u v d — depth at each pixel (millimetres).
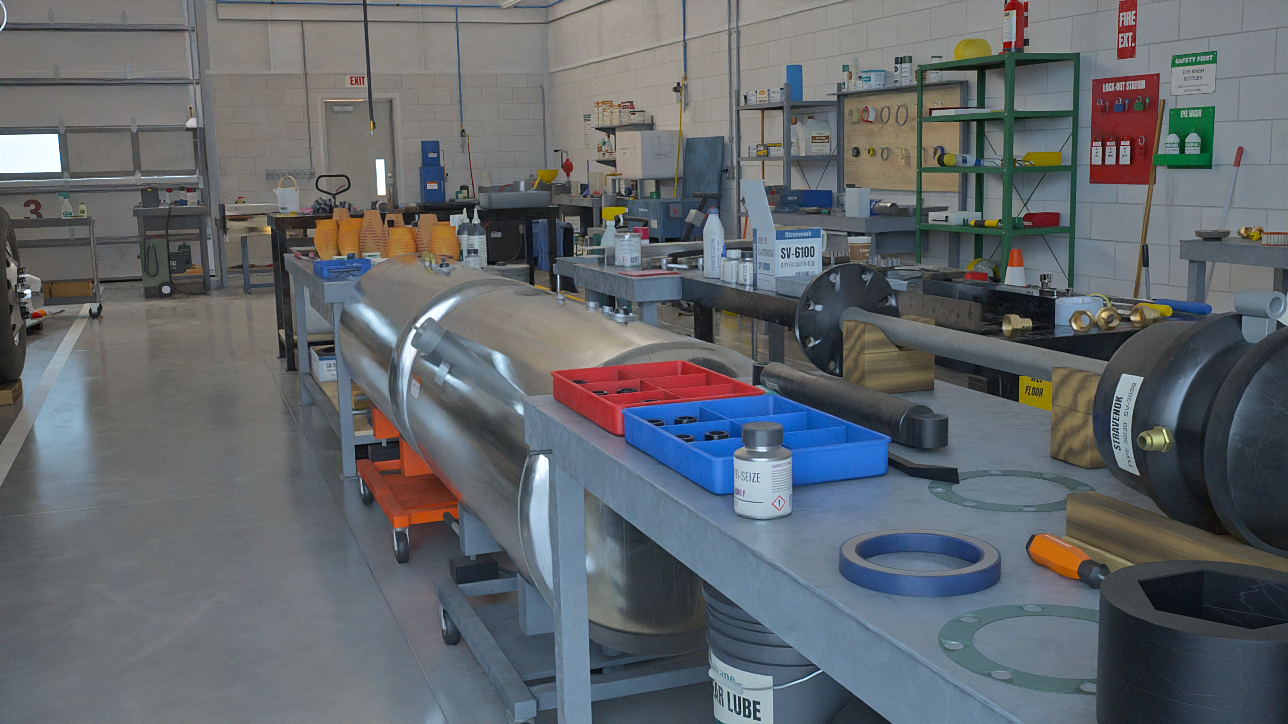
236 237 15657
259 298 12975
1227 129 6122
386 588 4060
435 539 4572
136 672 3433
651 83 13247
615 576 2572
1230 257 5344
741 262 4147
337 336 5380
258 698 3247
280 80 15579
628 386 2190
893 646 1127
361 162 16166
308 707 3185
